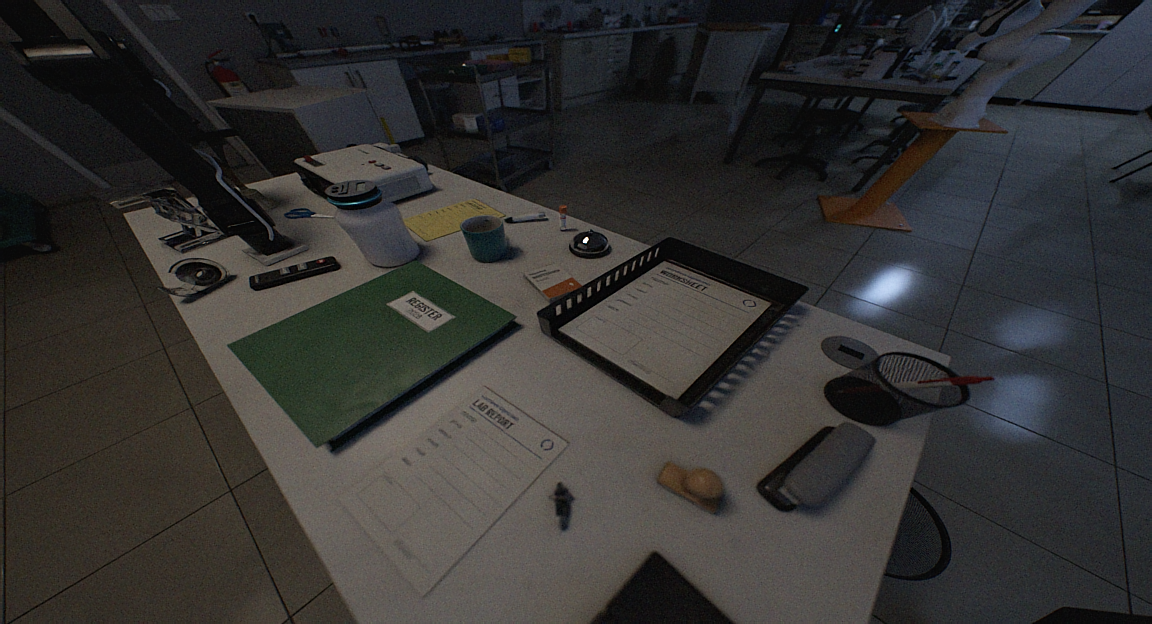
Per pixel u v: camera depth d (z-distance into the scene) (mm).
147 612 783
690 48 5153
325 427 390
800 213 2168
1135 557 835
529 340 523
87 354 1367
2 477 1013
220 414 1159
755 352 499
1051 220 2061
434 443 401
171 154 520
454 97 3598
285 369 448
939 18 2323
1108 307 1492
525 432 410
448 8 3192
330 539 332
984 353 1311
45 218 2254
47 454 1063
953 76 1952
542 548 325
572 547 325
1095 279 1637
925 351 497
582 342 506
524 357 498
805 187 2459
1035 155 2876
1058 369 1251
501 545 327
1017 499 934
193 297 610
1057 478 972
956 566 827
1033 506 921
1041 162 2757
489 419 423
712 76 4079
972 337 1374
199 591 810
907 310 1494
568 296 518
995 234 1951
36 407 1189
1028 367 1260
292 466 385
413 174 854
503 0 3466
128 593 809
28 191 2269
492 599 297
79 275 1770
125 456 1055
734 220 2112
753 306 559
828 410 428
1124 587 794
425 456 390
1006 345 1339
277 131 1428
